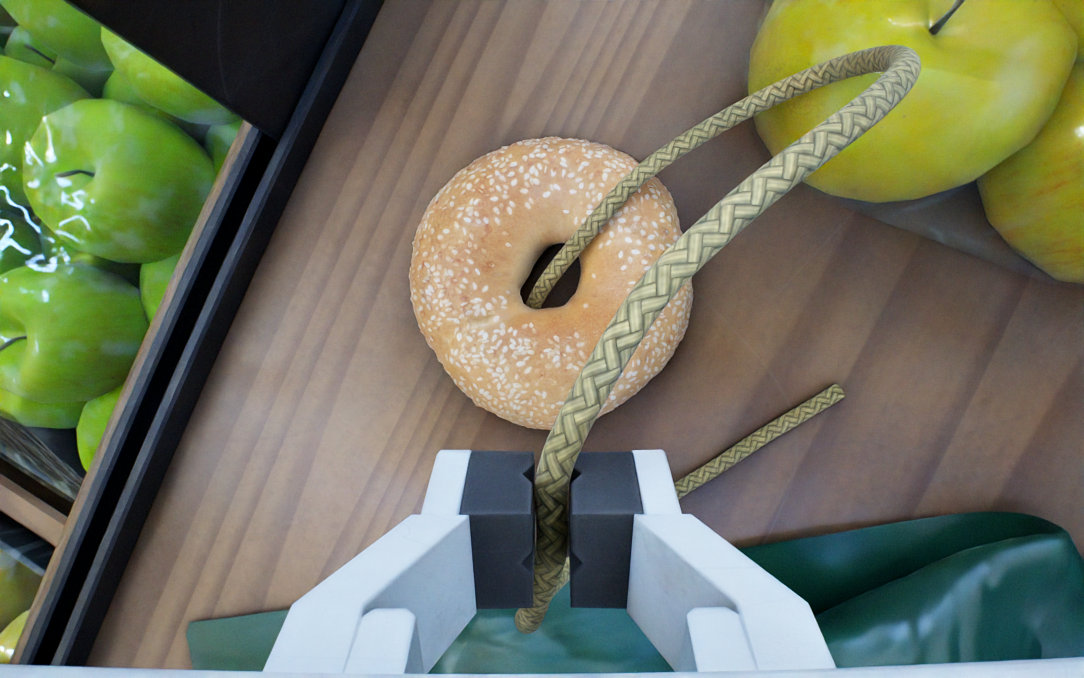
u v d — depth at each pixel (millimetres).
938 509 204
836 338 205
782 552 202
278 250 213
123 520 202
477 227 184
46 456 339
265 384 213
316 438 212
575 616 202
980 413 204
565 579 171
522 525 87
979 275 203
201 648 211
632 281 181
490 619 203
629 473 94
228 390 214
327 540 213
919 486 205
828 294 205
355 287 212
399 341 211
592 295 187
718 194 207
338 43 198
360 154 211
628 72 208
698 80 207
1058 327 202
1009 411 203
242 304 213
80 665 213
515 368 183
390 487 212
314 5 185
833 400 200
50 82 293
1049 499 203
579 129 208
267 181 198
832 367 205
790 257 206
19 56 331
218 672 54
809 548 201
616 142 208
